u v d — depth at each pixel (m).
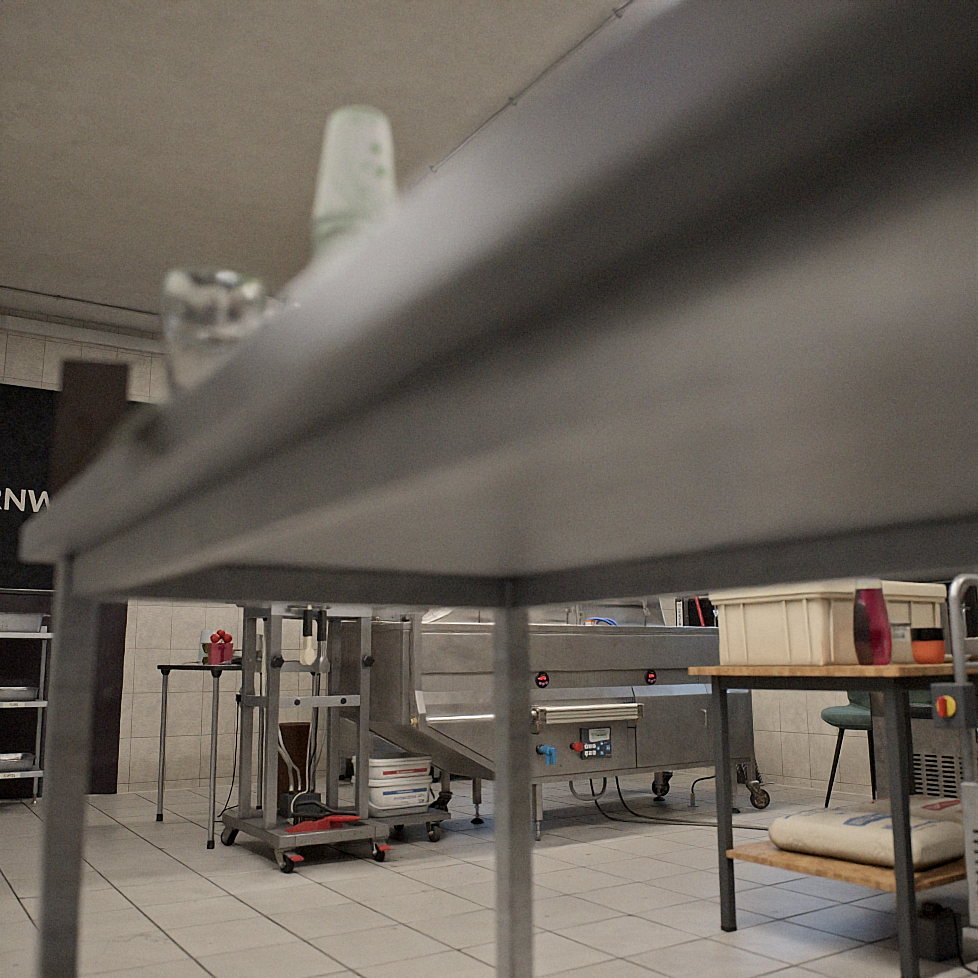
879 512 0.764
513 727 1.321
